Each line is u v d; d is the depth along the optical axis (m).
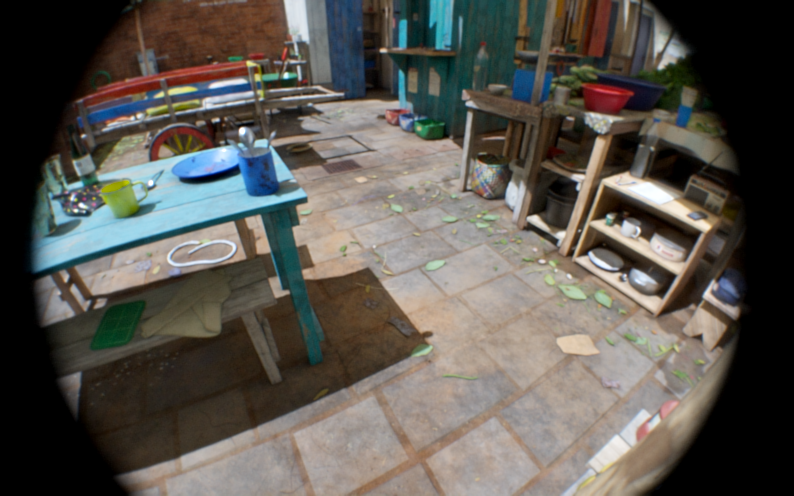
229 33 5.433
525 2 1.947
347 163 2.989
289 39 5.376
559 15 1.463
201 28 5.157
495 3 2.942
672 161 1.978
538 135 1.693
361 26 5.204
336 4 4.828
